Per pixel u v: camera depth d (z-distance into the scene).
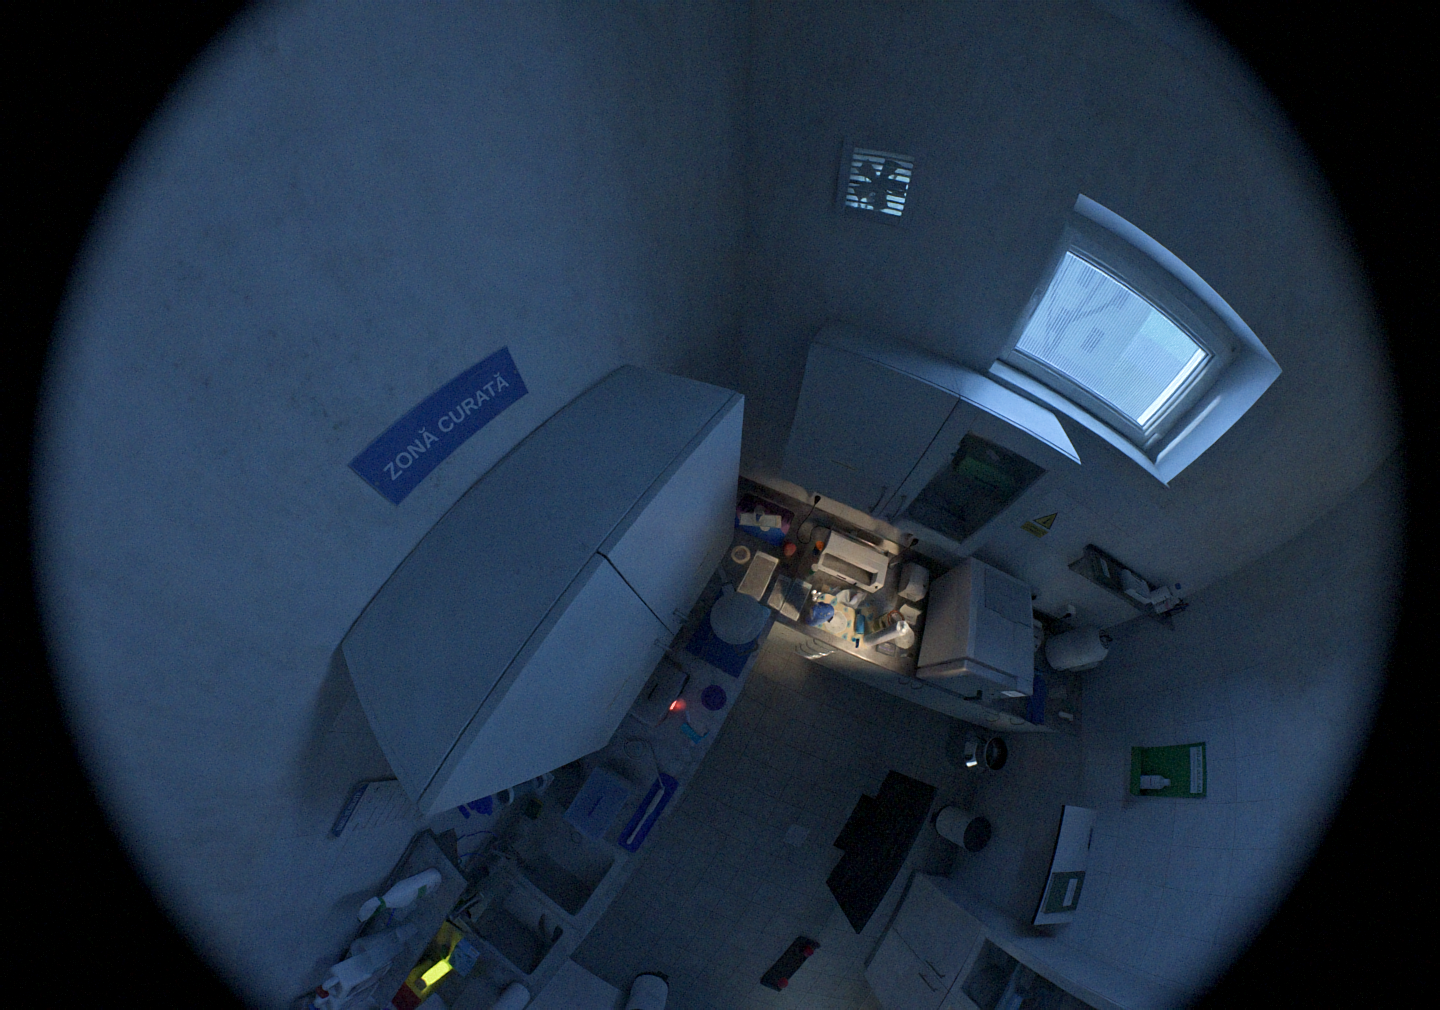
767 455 1.586
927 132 0.308
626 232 0.429
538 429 0.478
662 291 0.610
